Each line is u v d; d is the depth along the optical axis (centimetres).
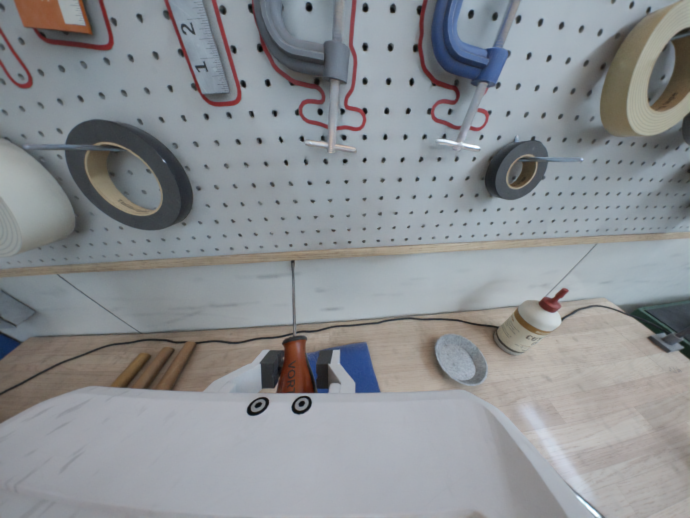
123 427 5.5
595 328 43.5
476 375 35.0
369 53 15.7
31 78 13.8
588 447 26.3
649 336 40.2
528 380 34.9
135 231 24.8
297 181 22.5
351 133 19.7
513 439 5.2
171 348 39.9
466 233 29.7
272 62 15.5
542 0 13.9
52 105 15.3
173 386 34.9
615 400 31.0
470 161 22.4
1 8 10.8
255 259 29.3
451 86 17.6
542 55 16.3
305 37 14.7
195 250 27.7
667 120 16.4
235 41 14.5
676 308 51.7
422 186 24.1
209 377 36.4
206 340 43.2
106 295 35.8
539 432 28.4
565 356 38.3
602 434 27.4
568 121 20.1
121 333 45.1
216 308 41.1
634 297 55.4
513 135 20.8
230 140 19.1
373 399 7.1
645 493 21.4
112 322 41.9
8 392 31.9
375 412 6.5
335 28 13.2
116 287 34.6
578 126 20.5
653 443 25.5
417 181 23.6
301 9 13.7
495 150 21.8
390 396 7.3
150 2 12.4
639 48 13.5
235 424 5.9
